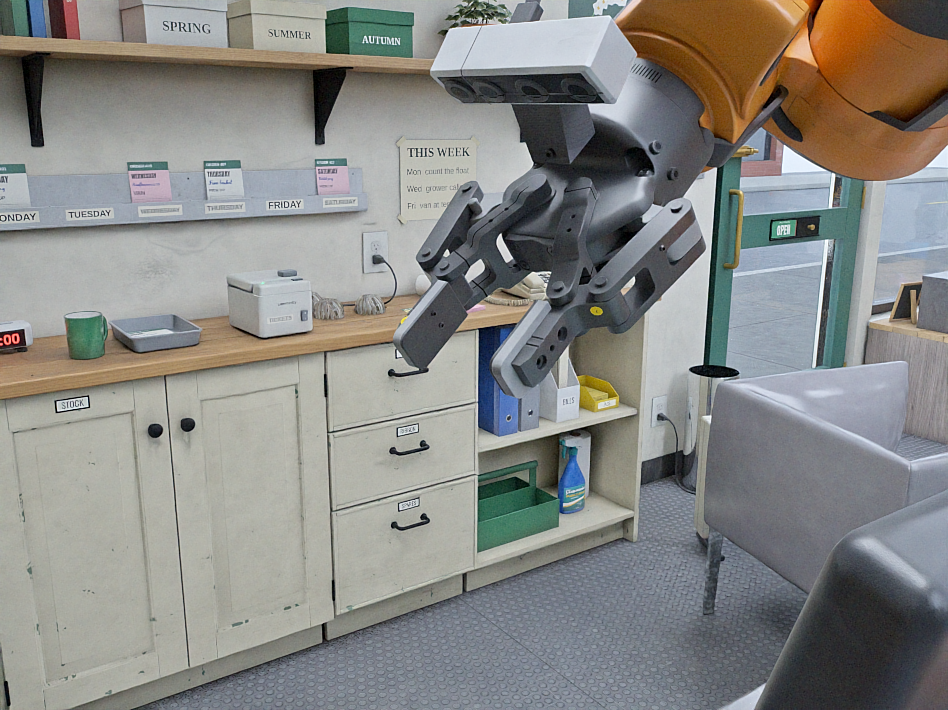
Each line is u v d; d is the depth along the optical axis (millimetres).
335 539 2374
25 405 1864
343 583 2423
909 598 161
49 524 1943
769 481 2288
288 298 2197
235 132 2378
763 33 381
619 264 361
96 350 1999
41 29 1910
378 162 2641
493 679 2344
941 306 4093
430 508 2543
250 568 2250
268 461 2218
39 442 1898
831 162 478
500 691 2295
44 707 2018
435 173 2756
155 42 2036
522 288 2706
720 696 2280
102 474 1987
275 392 2197
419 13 2618
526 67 358
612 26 343
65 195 2165
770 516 2296
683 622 2619
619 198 393
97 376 1912
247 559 2240
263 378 2163
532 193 411
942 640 162
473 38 387
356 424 2338
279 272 2251
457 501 2596
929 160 473
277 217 2495
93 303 2259
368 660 2424
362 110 2577
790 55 449
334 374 2274
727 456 2451
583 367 3206
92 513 1992
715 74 412
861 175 477
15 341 2037
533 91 369
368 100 2581
